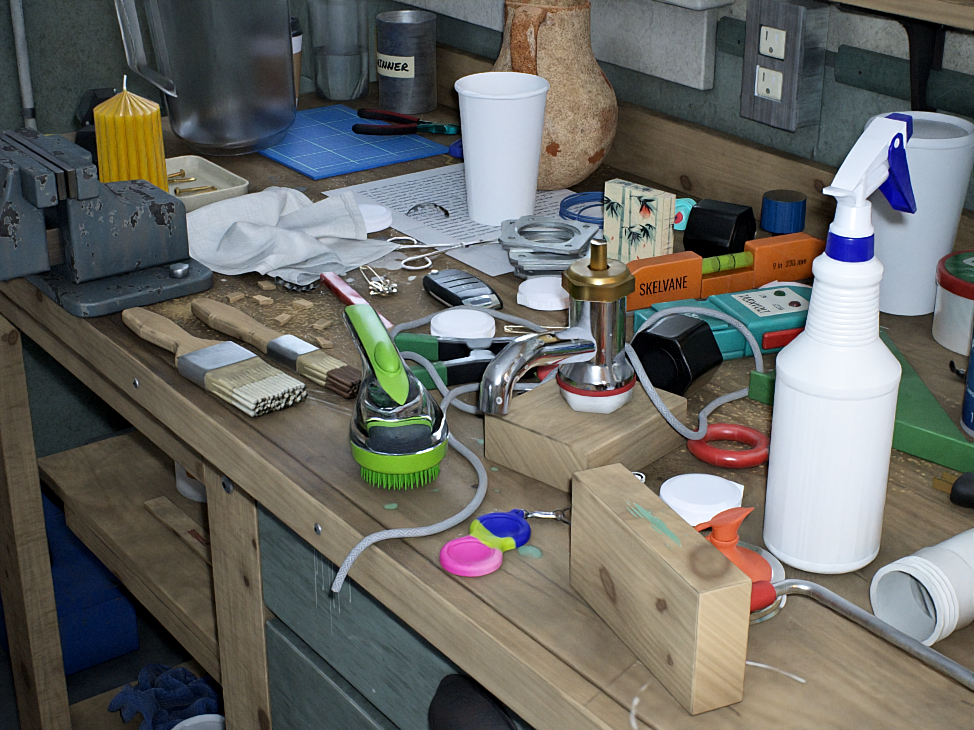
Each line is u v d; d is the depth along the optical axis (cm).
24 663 191.3
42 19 240.7
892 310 130.5
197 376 116.9
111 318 129.8
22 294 141.1
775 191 145.2
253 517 123.3
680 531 83.2
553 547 96.3
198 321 129.3
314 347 120.2
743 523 99.0
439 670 104.1
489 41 184.9
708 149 155.7
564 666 84.9
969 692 82.8
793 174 147.1
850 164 86.3
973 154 125.4
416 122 181.5
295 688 124.6
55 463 188.0
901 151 88.1
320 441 109.3
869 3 120.4
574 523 90.2
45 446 265.1
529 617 89.2
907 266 128.2
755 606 84.4
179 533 171.9
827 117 144.8
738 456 105.0
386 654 110.0
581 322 103.2
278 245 138.1
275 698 128.5
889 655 85.8
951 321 123.0
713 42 153.8
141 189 138.1
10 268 128.9
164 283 133.3
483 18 181.8
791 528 92.8
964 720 80.6
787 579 86.9
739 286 134.1
